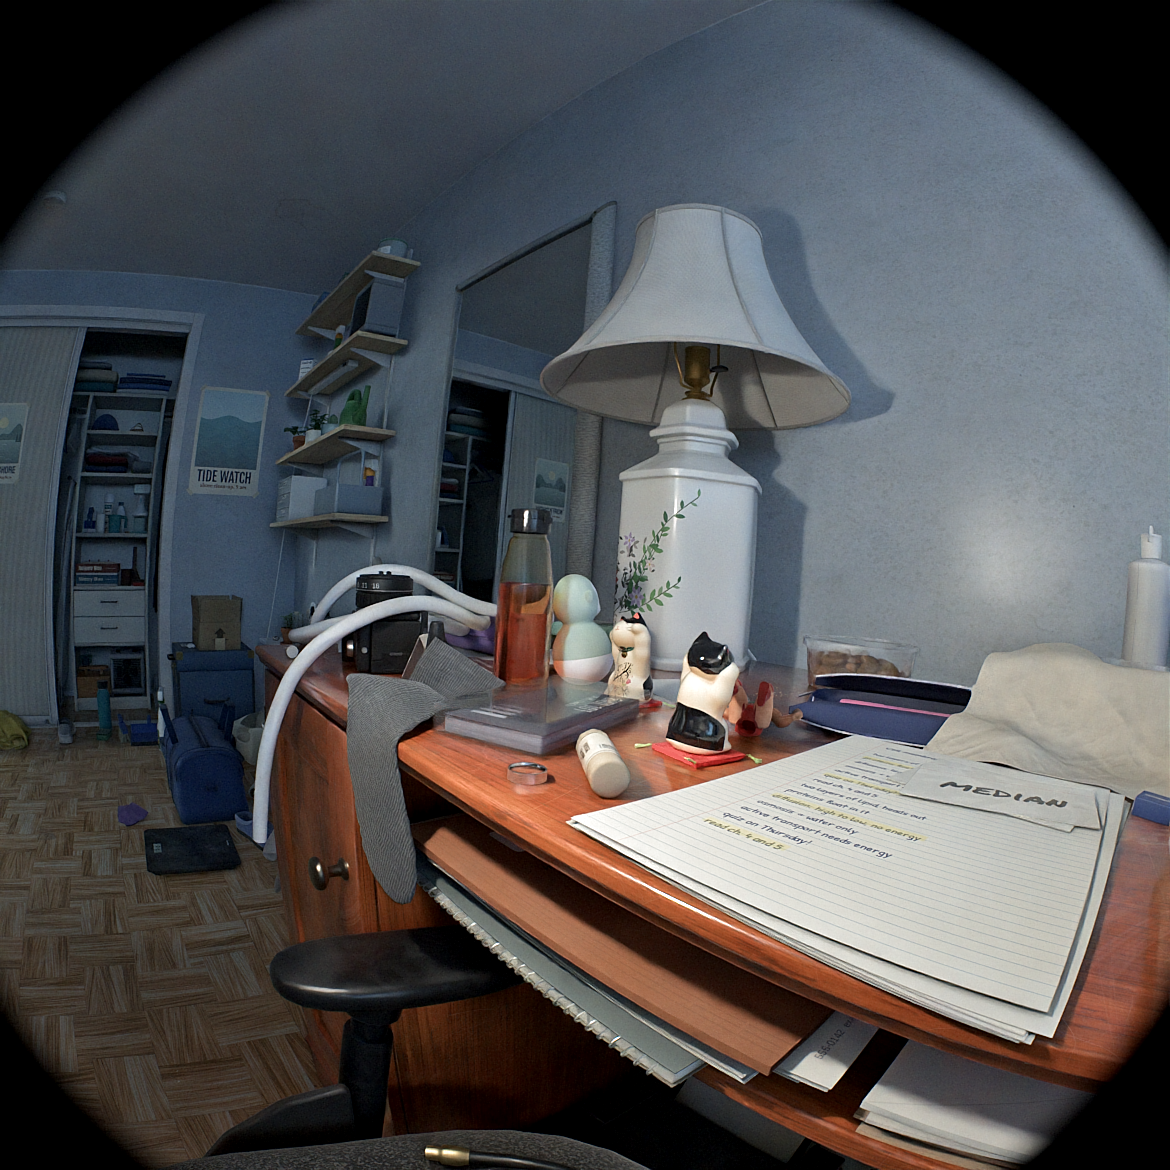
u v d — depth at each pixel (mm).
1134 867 189
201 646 2430
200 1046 759
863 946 166
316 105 1267
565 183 1377
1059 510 630
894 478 822
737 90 941
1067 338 583
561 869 270
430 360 1895
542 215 1451
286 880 709
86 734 2219
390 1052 402
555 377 843
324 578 2638
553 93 1327
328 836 565
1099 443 572
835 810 292
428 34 1016
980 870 209
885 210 765
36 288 1764
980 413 707
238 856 1482
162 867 1309
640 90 1152
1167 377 471
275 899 1347
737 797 312
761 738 454
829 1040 211
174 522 2562
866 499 860
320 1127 355
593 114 1287
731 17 905
